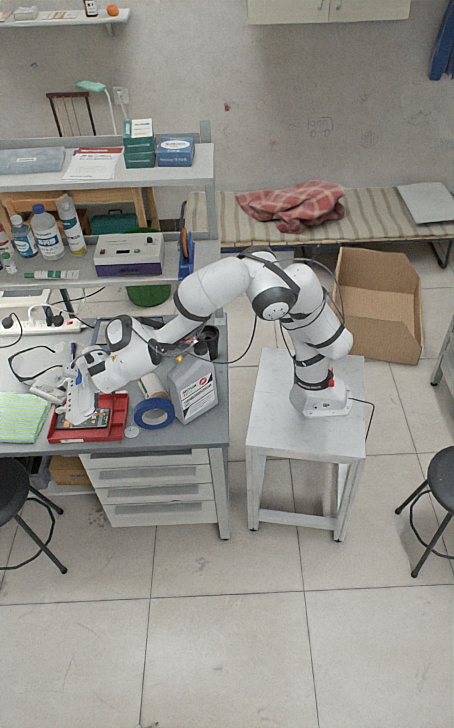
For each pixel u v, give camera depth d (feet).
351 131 10.807
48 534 7.227
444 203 10.426
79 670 6.071
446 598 6.533
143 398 5.566
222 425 5.299
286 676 5.983
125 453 5.360
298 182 11.596
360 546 7.015
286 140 10.894
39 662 6.137
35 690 5.942
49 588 6.722
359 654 6.123
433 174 11.578
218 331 5.736
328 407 5.878
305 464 7.910
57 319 6.211
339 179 11.581
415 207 10.503
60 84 9.938
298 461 7.949
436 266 11.223
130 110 10.334
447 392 8.816
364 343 9.114
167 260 5.333
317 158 11.206
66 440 5.150
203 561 6.921
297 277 4.416
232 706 5.795
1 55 9.541
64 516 7.408
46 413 5.427
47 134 10.617
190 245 5.154
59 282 5.121
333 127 10.732
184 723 5.696
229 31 9.398
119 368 4.268
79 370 4.403
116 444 5.167
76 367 4.360
